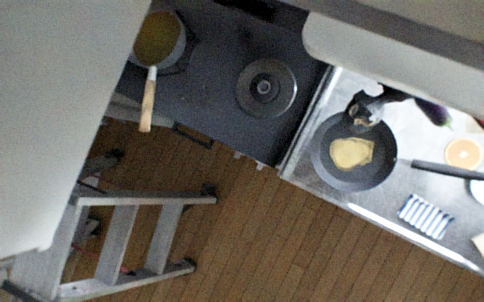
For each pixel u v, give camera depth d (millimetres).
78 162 142
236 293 1751
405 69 181
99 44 124
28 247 138
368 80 809
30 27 97
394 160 755
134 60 921
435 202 768
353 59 188
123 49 136
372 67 185
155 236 1553
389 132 764
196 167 1819
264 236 1719
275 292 1700
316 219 1656
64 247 1127
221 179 1782
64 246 1127
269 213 1715
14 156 112
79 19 111
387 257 1572
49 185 133
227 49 944
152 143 1888
